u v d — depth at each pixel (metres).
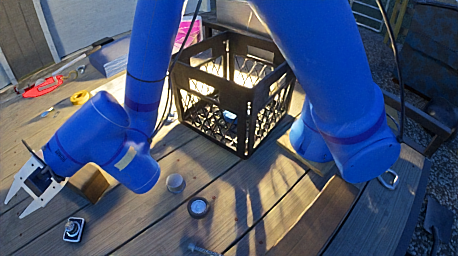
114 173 0.432
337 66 0.280
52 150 0.347
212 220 0.559
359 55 0.280
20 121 0.858
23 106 0.959
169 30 0.390
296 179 0.656
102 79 1.125
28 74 2.453
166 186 0.635
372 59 2.717
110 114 0.372
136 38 0.388
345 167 0.428
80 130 0.357
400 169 0.664
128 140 0.448
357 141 0.380
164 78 0.482
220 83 0.561
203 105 0.907
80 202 0.571
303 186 0.635
